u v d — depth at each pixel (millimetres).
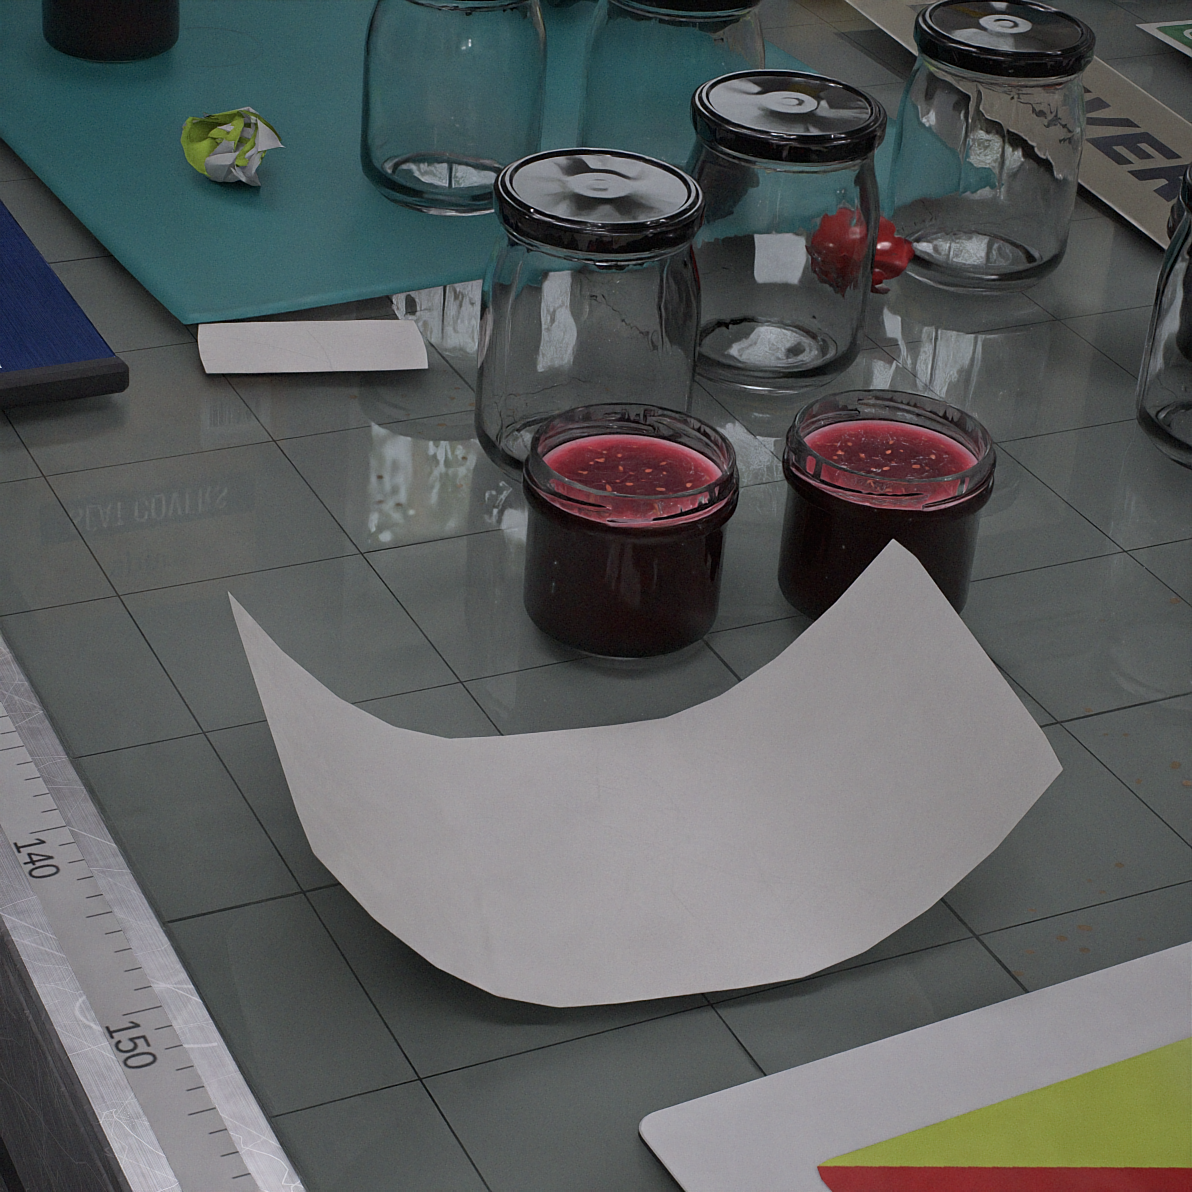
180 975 881
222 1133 821
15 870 921
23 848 931
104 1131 818
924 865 910
